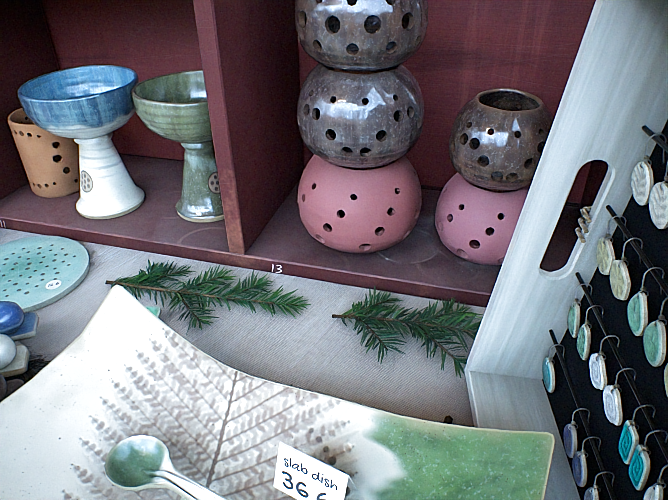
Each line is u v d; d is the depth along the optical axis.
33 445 0.359
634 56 0.298
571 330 0.387
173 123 0.561
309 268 0.578
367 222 0.533
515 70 0.621
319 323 0.525
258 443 0.389
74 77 0.661
